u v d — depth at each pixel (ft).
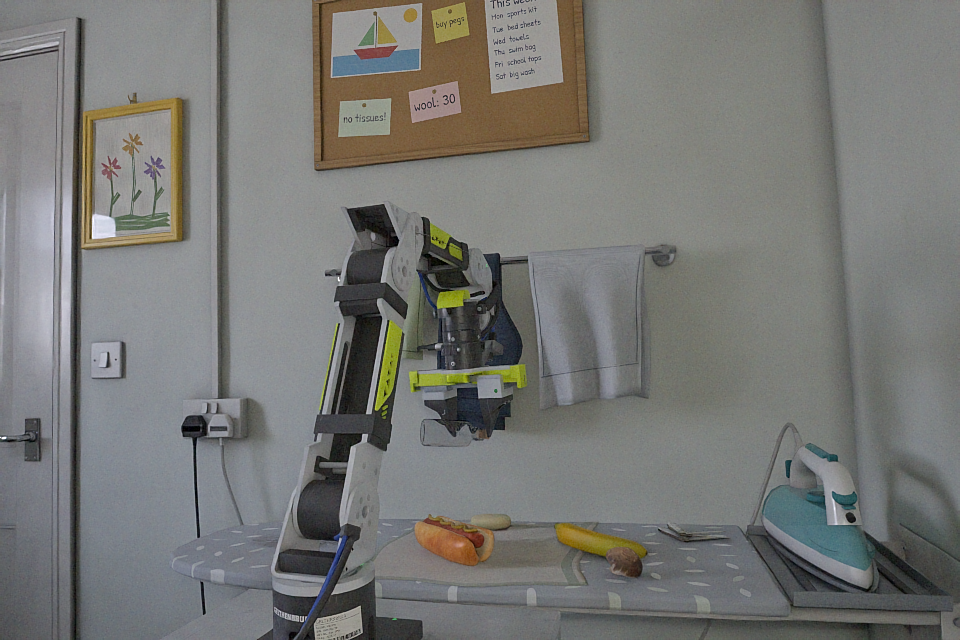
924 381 2.909
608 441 4.174
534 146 4.368
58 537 5.011
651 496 4.094
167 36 5.127
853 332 3.803
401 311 2.380
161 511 4.875
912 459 3.073
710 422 4.043
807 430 3.915
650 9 4.284
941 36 2.586
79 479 5.057
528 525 3.628
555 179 4.357
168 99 5.015
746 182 4.082
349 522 1.952
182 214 4.992
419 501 4.430
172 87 5.086
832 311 3.925
